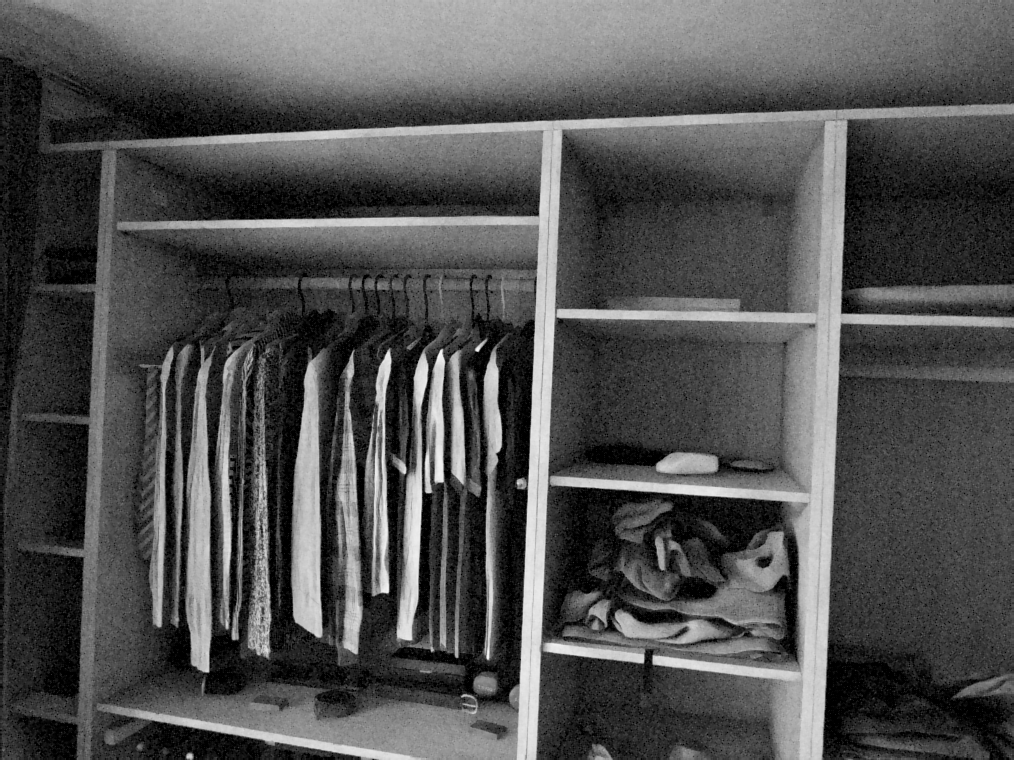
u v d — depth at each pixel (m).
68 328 1.904
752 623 1.425
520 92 1.814
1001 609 1.783
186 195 1.955
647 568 1.532
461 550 1.668
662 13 1.405
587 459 1.863
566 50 1.578
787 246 1.911
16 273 1.603
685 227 1.970
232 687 1.794
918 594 1.826
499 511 1.643
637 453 1.804
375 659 2.072
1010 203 1.793
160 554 1.687
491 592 1.599
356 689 1.852
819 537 1.352
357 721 1.686
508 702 1.824
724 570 1.563
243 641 1.874
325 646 2.156
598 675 2.003
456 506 1.719
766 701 1.904
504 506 1.663
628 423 1.996
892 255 1.853
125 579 1.795
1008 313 1.337
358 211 2.186
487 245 1.736
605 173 1.757
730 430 1.936
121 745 1.798
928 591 1.821
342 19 1.480
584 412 1.902
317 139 1.594
